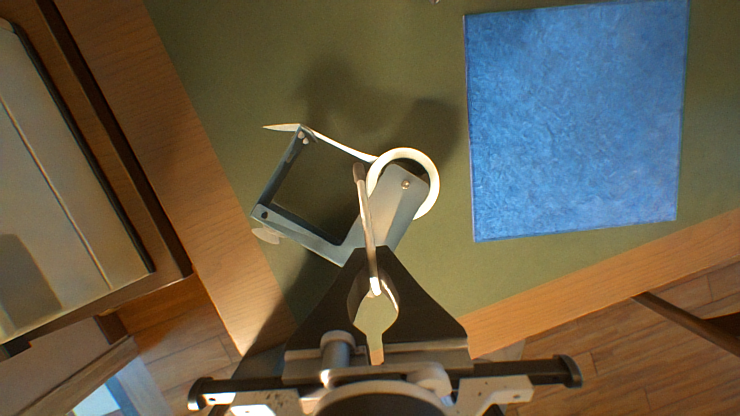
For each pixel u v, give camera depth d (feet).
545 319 1.123
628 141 1.023
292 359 0.396
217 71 0.934
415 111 0.982
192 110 0.949
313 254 1.040
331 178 1.002
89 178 0.984
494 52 0.957
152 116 0.946
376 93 0.967
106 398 3.720
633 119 1.012
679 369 4.057
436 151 1.005
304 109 0.964
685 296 3.890
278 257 1.036
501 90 0.976
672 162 1.042
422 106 0.980
